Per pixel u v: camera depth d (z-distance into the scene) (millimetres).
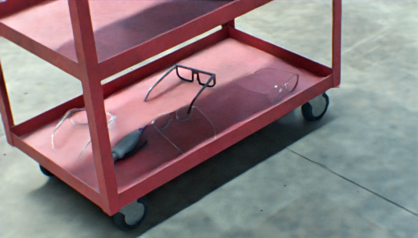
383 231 2100
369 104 2589
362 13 3104
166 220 2193
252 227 2147
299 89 2438
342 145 2418
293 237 2105
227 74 2538
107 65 1856
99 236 2158
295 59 2546
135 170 2163
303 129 2500
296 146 2430
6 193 2337
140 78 2547
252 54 2631
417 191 2222
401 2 3158
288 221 2157
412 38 2919
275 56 2607
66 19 2124
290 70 2532
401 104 2576
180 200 2259
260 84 2476
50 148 2273
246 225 2155
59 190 2332
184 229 2159
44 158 2180
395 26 3002
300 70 2528
